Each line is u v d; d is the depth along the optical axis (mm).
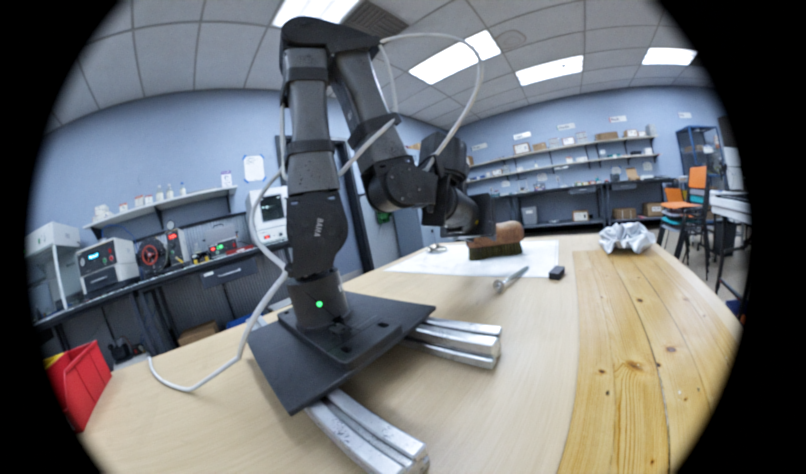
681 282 101
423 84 2619
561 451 61
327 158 204
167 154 1203
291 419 137
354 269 2924
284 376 151
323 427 110
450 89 2818
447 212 281
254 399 159
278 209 1921
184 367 202
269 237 1618
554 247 438
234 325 1508
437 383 163
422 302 344
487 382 147
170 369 189
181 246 1129
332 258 206
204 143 1479
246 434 112
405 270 559
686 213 564
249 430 118
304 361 173
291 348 198
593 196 2944
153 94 908
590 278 239
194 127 1370
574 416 78
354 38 197
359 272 2981
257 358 181
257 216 1546
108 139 637
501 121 3908
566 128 2953
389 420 132
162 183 1203
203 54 916
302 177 194
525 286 298
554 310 210
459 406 131
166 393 136
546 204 3744
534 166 3716
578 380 104
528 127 3534
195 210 1475
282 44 166
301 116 187
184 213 1394
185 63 874
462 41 157
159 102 1005
